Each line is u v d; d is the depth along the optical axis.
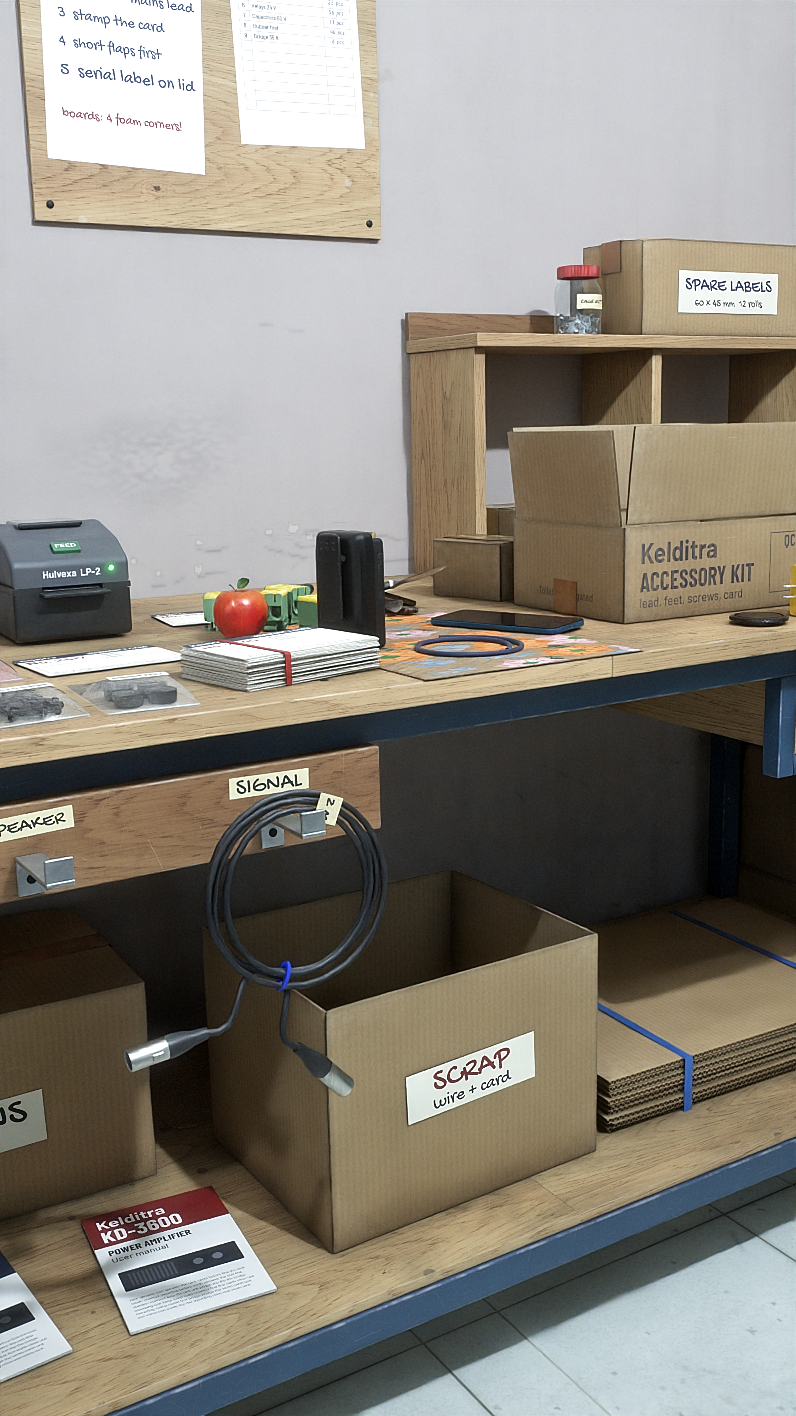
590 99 2.196
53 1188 1.584
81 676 1.327
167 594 1.958
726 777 2.496
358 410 2.070
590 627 1.558
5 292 1.773
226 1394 1.327
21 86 1.742
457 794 2.286
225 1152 1.696
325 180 1.969
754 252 2.176
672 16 2.253
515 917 1.752
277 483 2.020
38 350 1.807
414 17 2.011
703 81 2.308
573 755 2.404
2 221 1.757
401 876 2.254
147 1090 1.622
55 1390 1.282
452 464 2.021
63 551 1.529
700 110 2.315
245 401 1.972
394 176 2.037
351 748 1.266
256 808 1.160
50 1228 1.543
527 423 2.236
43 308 1.802
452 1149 1.548
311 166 1.954
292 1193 1.547
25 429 1.815
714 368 2.426
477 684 1.292
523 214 2.165
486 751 2.303
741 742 2.617
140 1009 1.599
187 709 1.159
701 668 1.498
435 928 1.866
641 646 1.421
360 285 2.037
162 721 1.130
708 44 2.301
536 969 1.574
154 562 1.940
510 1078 1.577
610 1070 1.726
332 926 1.774
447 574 1.857
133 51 1.796
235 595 1.501
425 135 2.052
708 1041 1.799
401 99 2.022
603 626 1.563
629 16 2.208
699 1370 1.594
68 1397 1.273
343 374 2.047
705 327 2.152
